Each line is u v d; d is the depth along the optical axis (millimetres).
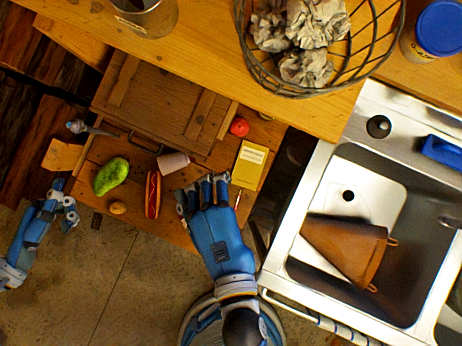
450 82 579
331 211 1177
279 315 1775
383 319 892
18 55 671
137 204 971
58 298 1801
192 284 1786
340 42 414
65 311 1799
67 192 1126
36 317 1803
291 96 410
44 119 887
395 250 1099
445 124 817
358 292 1089
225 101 804
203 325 1544
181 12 418
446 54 510
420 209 1064
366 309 917
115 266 1795
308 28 321
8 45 679
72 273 1800
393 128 877
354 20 414
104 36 420
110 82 810
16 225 1808
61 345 1799
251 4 387
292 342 1773
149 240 1792
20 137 926
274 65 416
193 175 968
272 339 1537
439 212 971
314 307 879
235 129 920
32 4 422
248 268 618
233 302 646
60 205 822
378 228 1040
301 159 1379
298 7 308
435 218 976
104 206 973
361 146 880
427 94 579
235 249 626
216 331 1476
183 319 1738
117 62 810
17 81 936
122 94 798
